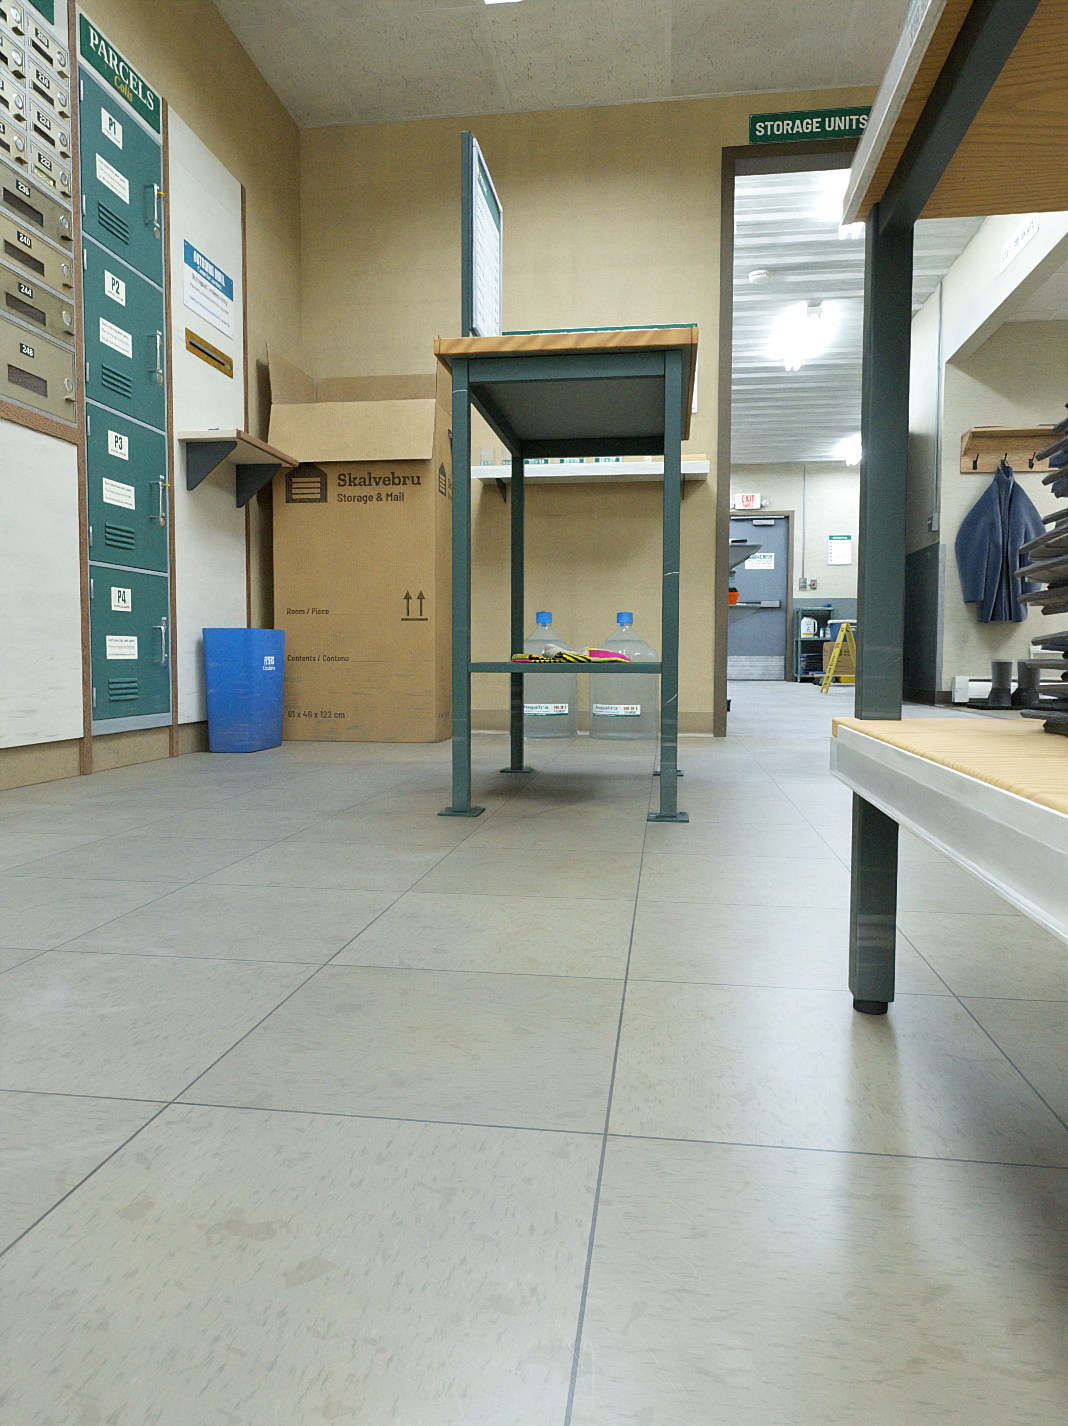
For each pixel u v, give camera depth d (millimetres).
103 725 2570
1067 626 6103
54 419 2347
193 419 3035
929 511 6438
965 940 1064
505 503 3832
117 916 1149
